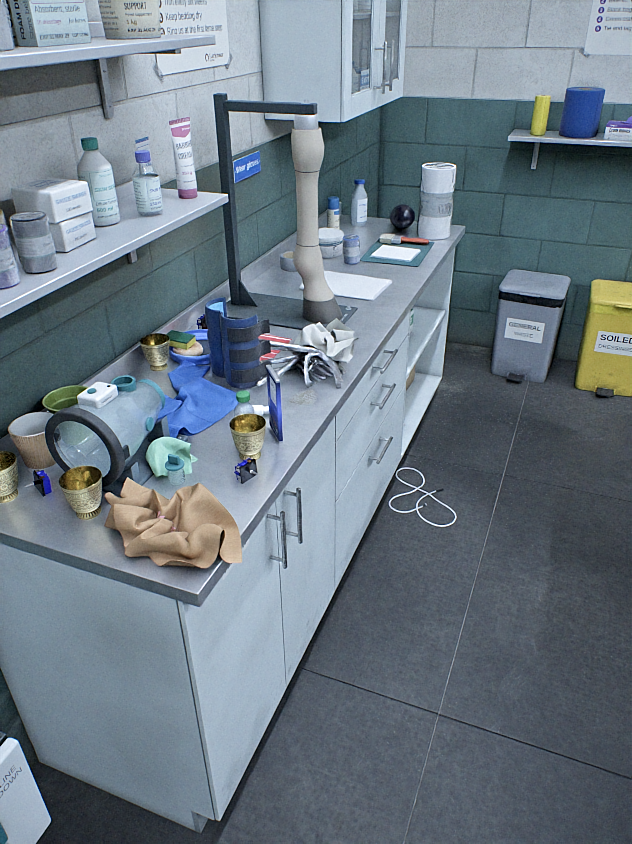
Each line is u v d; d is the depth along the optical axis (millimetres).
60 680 1556
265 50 2257
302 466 1692
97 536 1313
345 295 2346
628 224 3394
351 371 1880
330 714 1969
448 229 2894
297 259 2081
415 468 2993
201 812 1626
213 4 1951
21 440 1425
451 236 2928
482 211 3631
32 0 1175
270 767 1836
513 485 2879
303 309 2172
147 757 1586
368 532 2638
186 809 1652
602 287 3409
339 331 1883
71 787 1796
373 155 3596
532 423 3294
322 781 1801
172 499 1304
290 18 2177
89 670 1478
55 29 1231
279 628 1766
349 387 1814
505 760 1844
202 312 2198
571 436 3193
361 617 2276
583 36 3075
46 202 1296
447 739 1898
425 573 2447
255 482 1453
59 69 1464
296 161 1923
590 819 1708
